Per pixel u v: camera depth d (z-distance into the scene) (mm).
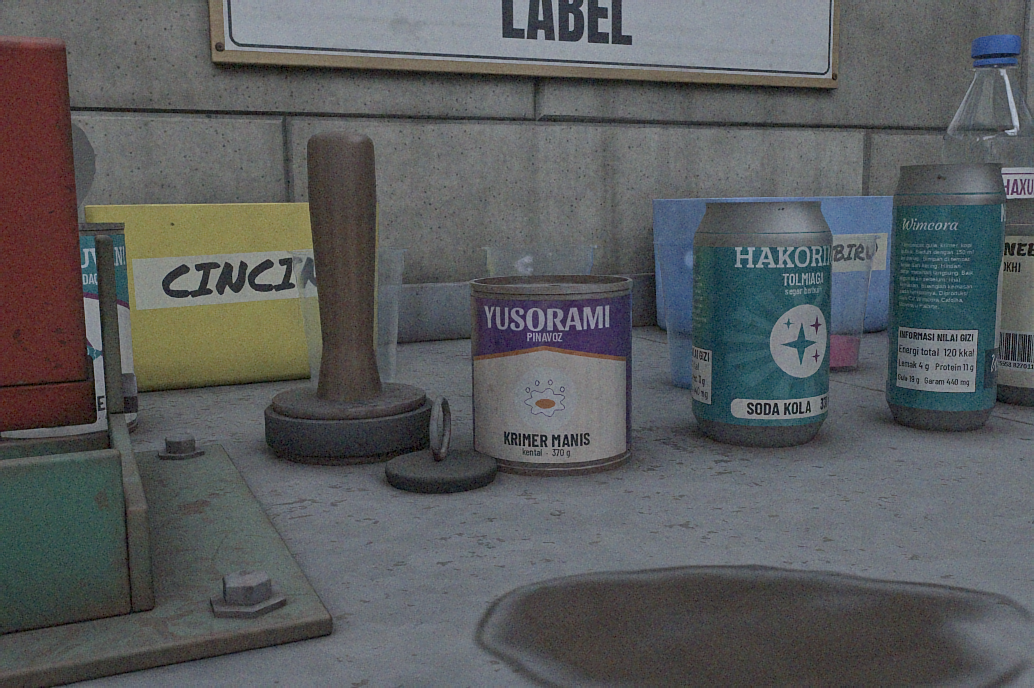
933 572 312
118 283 512
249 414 568
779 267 456
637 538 348
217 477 413
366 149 461
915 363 500
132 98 767
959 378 491
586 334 423
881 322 880
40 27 735
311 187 462
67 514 263
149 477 414
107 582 270
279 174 818
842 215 844
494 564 325
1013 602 288
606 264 951
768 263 455
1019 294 550
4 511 257
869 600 291
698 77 953
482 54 862
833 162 1045
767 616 279
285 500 399
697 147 976
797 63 996
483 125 886
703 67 953
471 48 858
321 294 470
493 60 867
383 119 850
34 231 355
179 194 788
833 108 1035
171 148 782
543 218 919
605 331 428
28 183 344
